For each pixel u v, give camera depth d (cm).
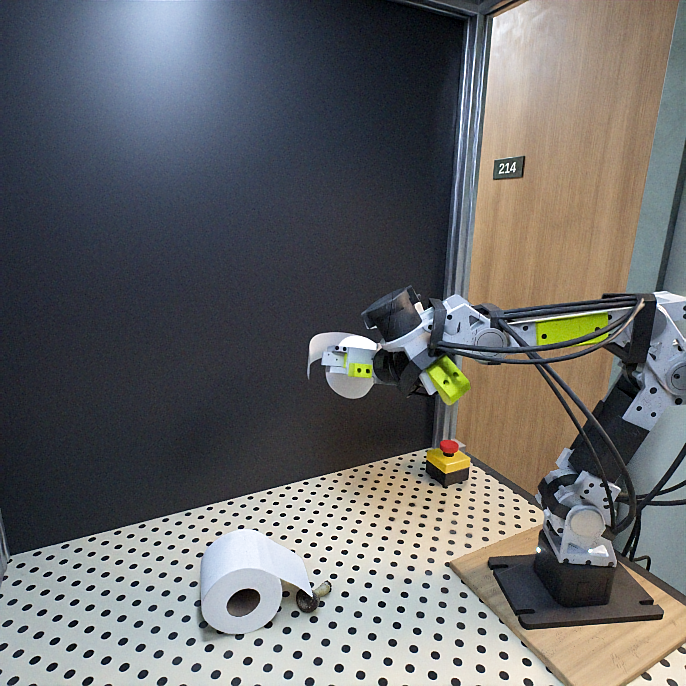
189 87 70.8
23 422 71.7
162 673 56.9
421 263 99.0
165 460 83.7
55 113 64.1
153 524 84.0
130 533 81.6
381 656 59.6
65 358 72.2
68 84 64.0
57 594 68.3
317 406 95.8
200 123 72.7
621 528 57.7
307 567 74.4
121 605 66.6
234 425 88.2
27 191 64.8
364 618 65.2
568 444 134.9
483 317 55.9
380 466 105.0
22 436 72.1
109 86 66.2
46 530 77.2
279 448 94.1
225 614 60.7
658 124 103.6
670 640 61.1
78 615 64.8
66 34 62.5
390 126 87.8
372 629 63.5
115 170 69.0
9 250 65.5
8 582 70.3
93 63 64.7
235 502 90.9
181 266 76.7
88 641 60.9
